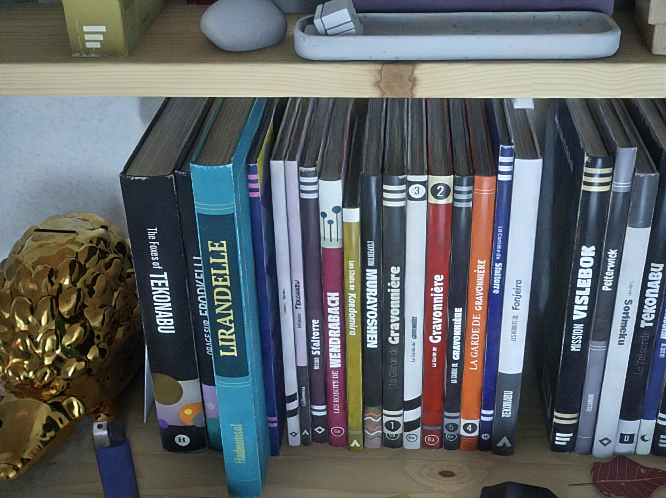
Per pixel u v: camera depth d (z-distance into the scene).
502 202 0.610
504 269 0.637
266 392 0.690
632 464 0.702
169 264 0.639
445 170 0.618
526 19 0.480
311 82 0.465
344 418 0.715
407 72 0.458
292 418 0.718
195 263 0.640
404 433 0.719
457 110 0.706
